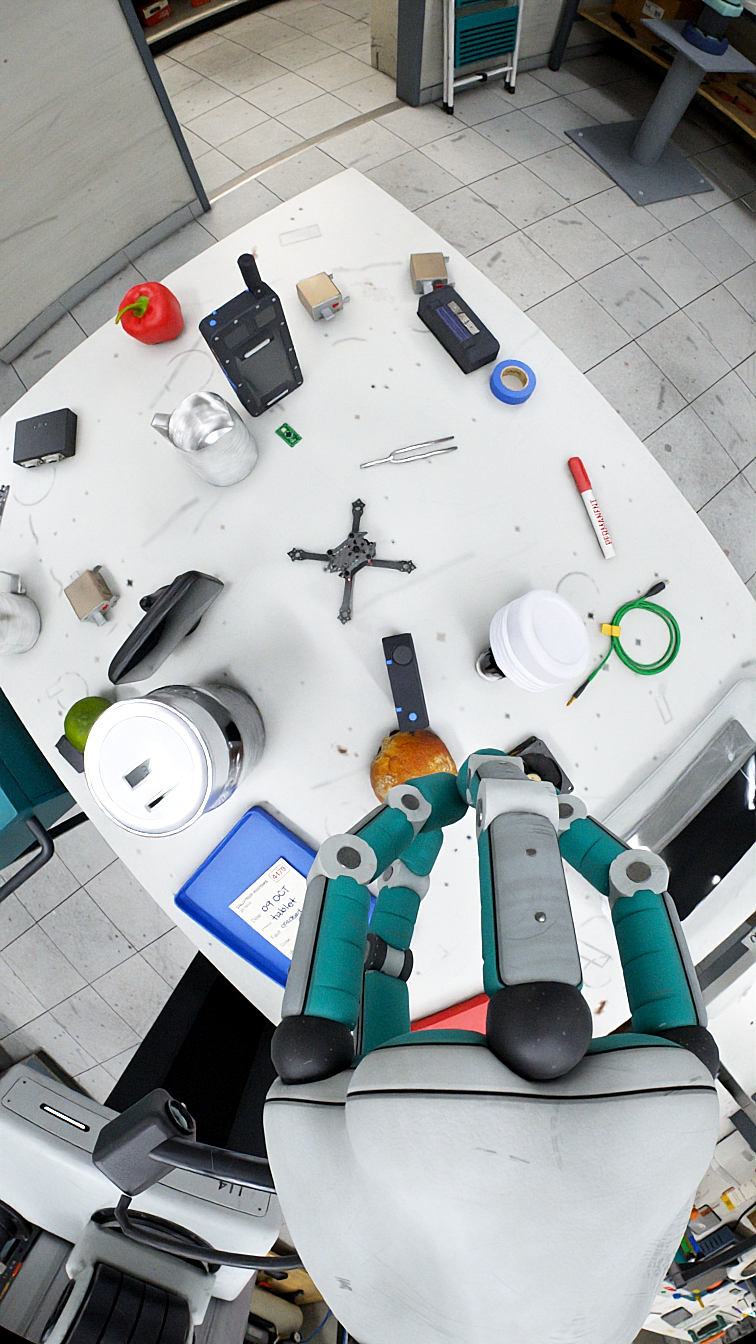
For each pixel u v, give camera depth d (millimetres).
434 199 1357
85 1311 156
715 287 1354
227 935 538
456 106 1362
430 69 1211
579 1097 56
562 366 548
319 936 105
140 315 493
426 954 543
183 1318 186
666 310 1353
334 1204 55
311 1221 54
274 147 1361
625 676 545
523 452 547
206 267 550
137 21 627
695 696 545
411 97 1319
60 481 548
